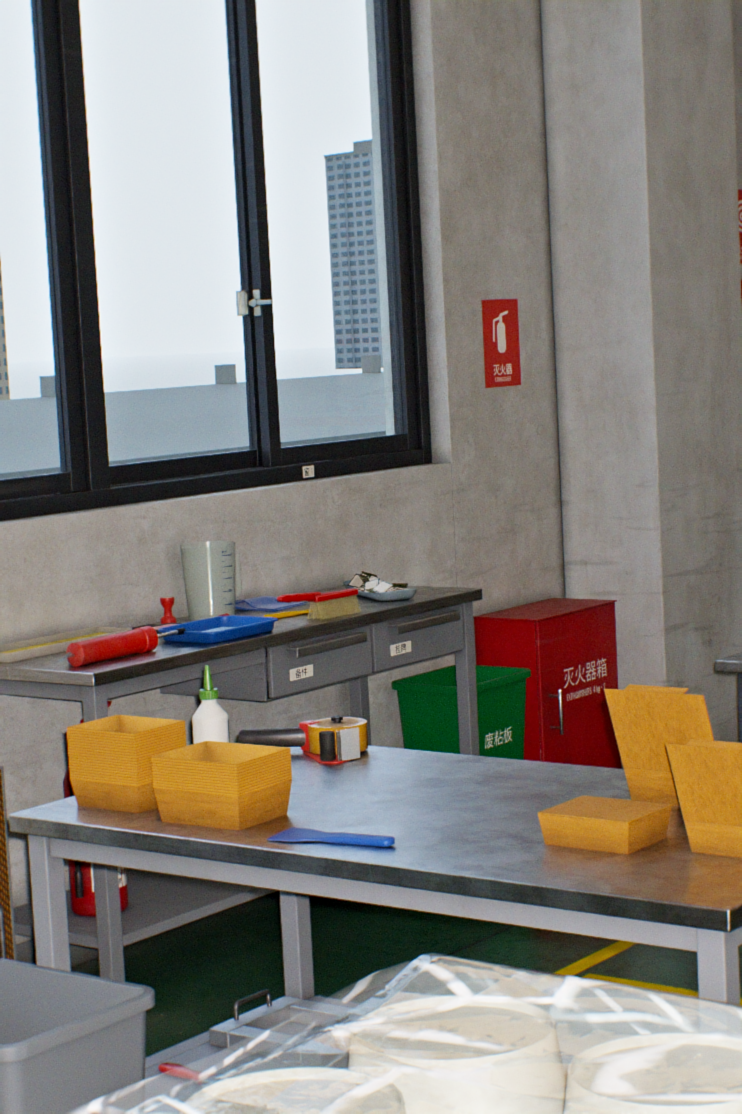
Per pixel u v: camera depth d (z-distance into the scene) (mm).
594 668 6812
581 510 7030
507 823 3283
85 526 5351
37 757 5238
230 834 3304
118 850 3427
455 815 3355
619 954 5211
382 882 3077
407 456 6523
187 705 5662
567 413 7021
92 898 5019
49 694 4863
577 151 6890
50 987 3372
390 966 5209
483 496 6724
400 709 6297
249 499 5841
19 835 5197
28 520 5202
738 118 7988
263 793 3364
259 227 5982
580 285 6938
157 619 5564
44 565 5243
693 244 6997
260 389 6033
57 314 5394
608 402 6924
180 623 5381
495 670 6477
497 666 6482
